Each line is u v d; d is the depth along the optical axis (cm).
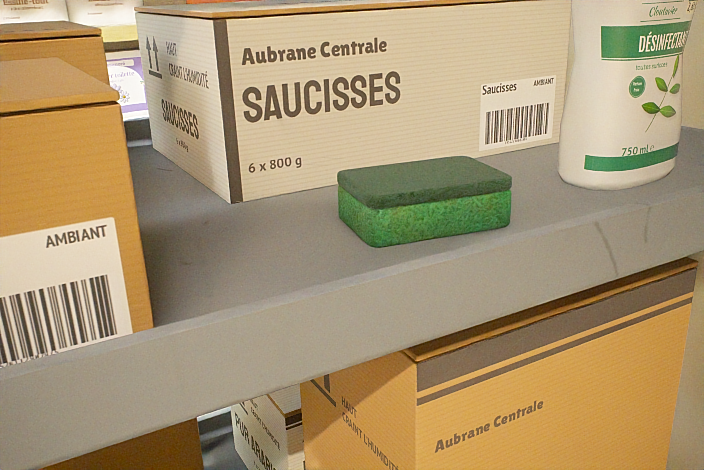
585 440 47.8
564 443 46.6
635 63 45.1
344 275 36.1
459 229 40.8
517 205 46.0
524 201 46.7
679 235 39.7
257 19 45.3
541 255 34.4
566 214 43.9
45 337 27.4
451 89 54.7
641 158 47.4
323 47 48.2
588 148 47.3
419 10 51.2
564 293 36.3
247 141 47.5
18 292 26.4
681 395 68.8
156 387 26.0
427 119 54.4
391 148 53.6
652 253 38.9
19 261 26.1
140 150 65.2
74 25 49.4
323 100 49.4
